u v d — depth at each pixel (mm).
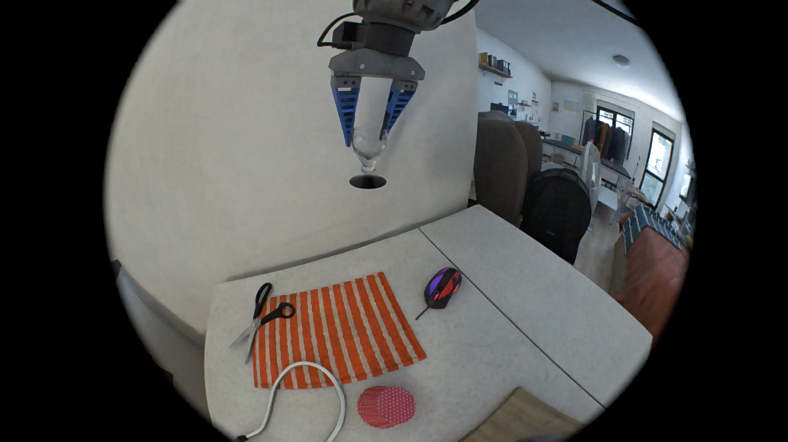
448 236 451
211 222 244
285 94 241
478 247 405
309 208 360
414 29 117
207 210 231
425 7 91
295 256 389
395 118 233
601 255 923
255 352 153
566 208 474
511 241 409
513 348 176
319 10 180
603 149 1812
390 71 159
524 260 344
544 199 530
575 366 88
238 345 150
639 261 312
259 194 291
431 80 357
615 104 1645
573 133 3232
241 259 312
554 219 531
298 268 355
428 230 478
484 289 297
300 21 178
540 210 559
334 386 142
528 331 194
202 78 127
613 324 100
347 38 157
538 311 222
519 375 128
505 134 529
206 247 247
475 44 351
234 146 228
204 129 176
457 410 105
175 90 91
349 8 202
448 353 195
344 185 378
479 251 393
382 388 125
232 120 206
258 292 263
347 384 149
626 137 1187
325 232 404
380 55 138
